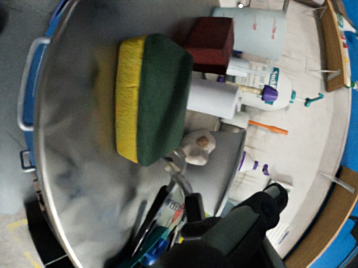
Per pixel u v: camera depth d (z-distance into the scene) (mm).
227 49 145
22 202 403
